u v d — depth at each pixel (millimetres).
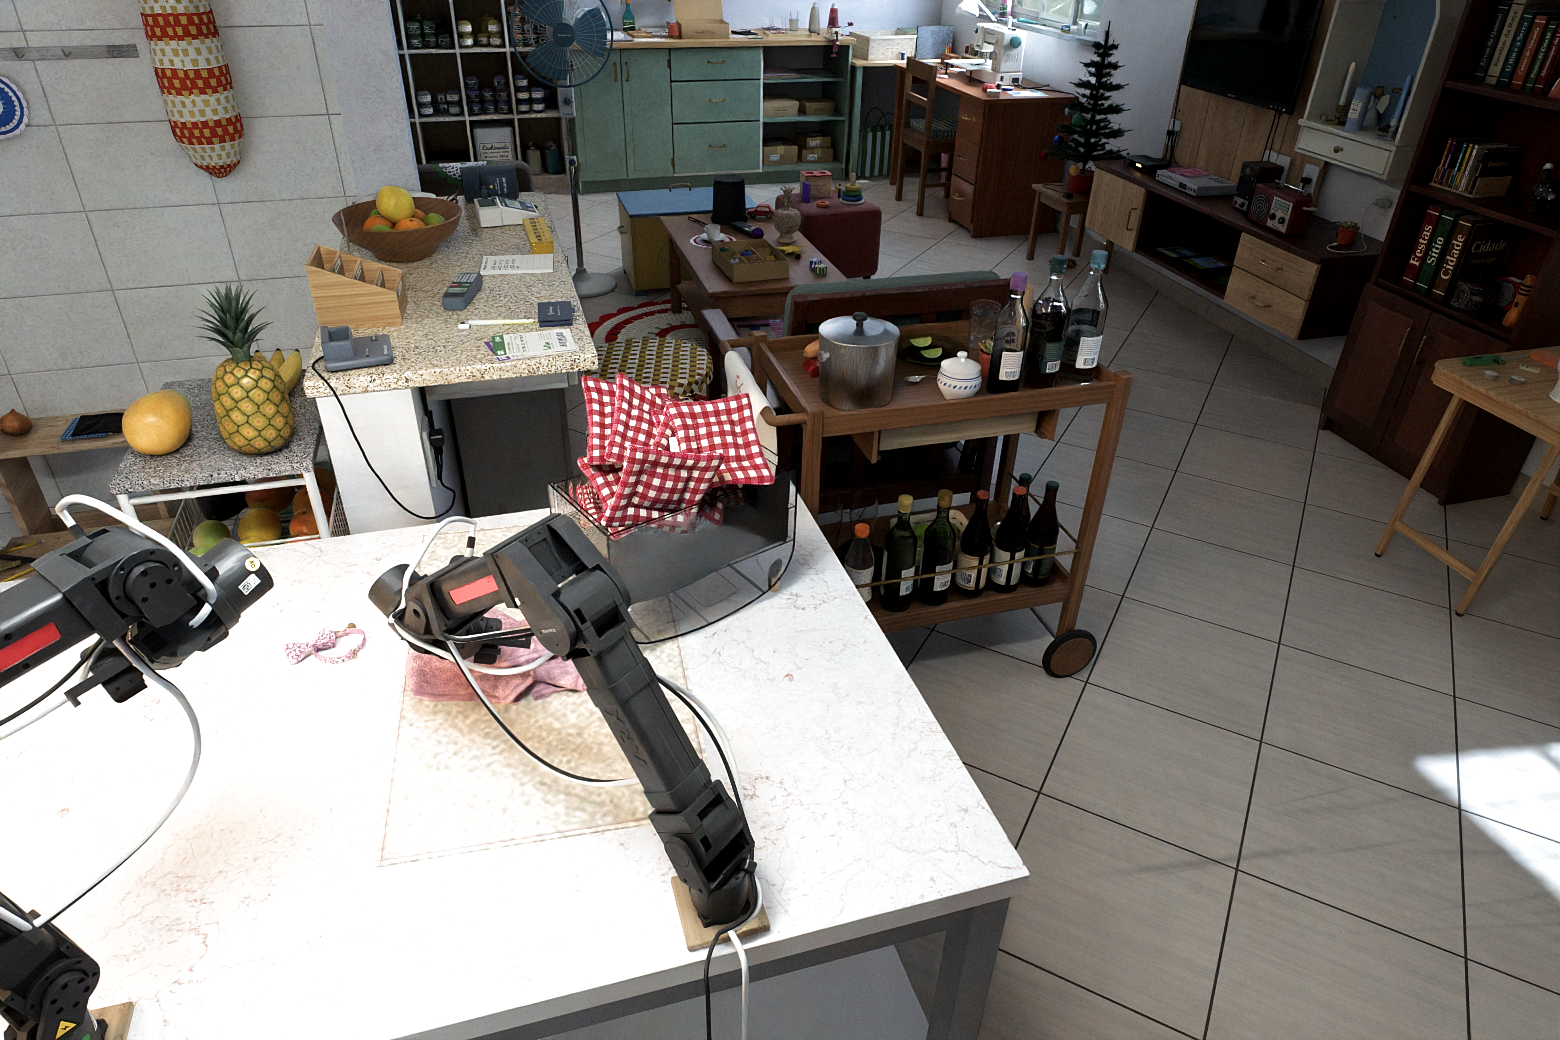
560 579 982
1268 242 3759
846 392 2010
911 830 1169
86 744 1254
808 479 2001
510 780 1216
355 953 1019
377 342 1709
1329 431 3731
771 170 6590
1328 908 1957
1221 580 2898
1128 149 5109
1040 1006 1774
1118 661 2582
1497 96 2914
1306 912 1949
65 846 1121
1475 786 2236
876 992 1540
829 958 1109
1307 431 3727
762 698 1355
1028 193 5666
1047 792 2200
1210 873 2024
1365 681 2534
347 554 1621
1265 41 3960
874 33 6586
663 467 1308
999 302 2421
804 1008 1515
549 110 6318
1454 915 1947
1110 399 2128
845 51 6386
